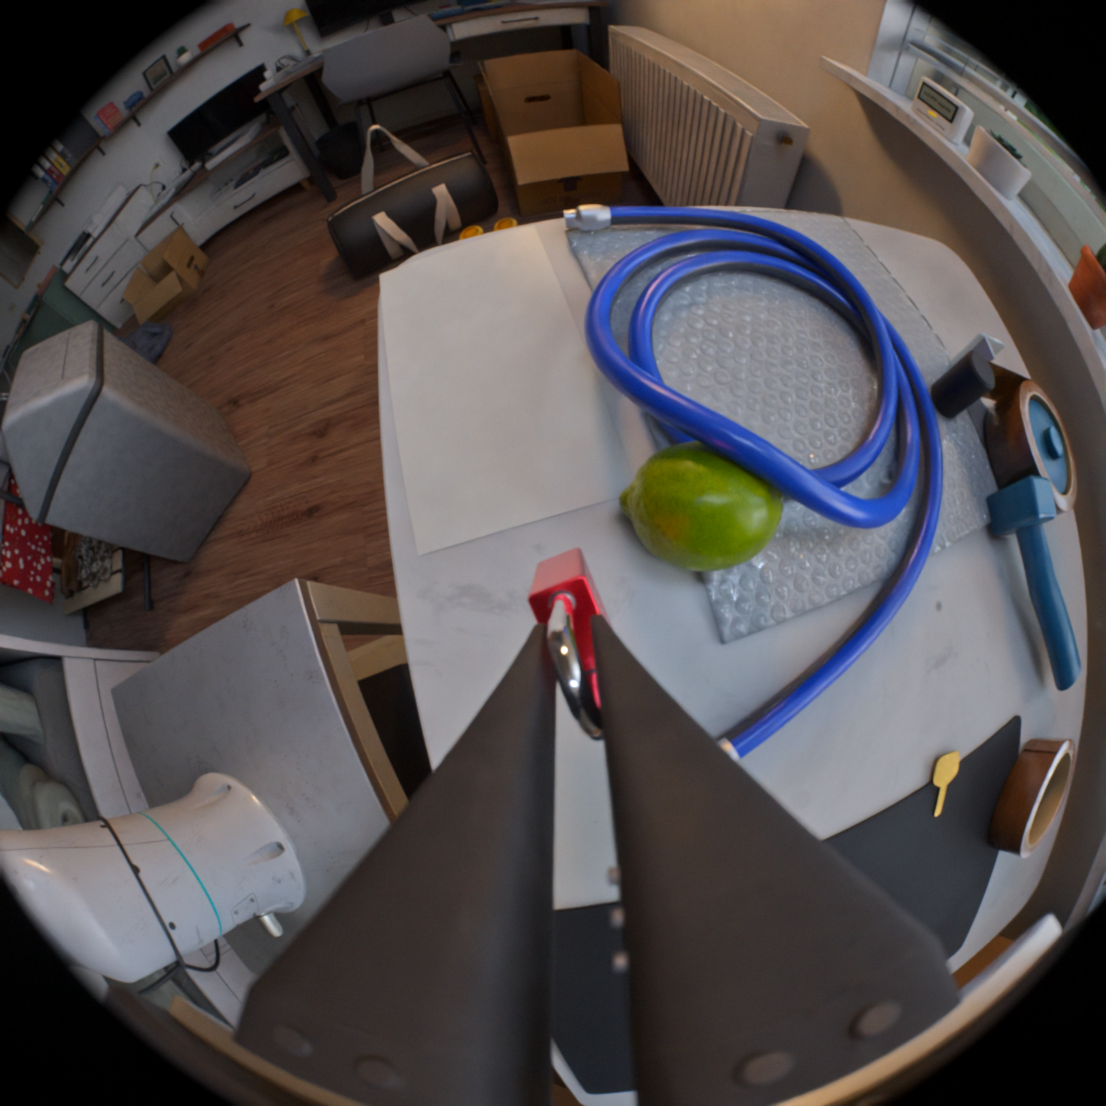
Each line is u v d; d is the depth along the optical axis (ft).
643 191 3.768
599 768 0.681
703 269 0.784
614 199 3.675
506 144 2.797
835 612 0.693
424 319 0.855
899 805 0.595
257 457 3.515
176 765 1.011
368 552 3.258
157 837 0.553
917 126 0.570
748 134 1.476
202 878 0.581
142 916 0.293
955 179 0.679
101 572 2.797
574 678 0.314
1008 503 0.593
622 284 0.774
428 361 0.833
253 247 4.233
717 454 0.571
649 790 0.178
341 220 3.068
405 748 1.969
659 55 1.627
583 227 0.834
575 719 0.316
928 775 0.608
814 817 0.627
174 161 2.623
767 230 0.761
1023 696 0.595
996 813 0.517
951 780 0.584
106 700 2.296
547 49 3.386
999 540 0.674
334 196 4.141
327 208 4.188
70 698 1.790
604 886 0.638
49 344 1.161
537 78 2.894
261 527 3.383
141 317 3.812
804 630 0.693
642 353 0.740
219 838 0.746
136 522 2.489
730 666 0.694
